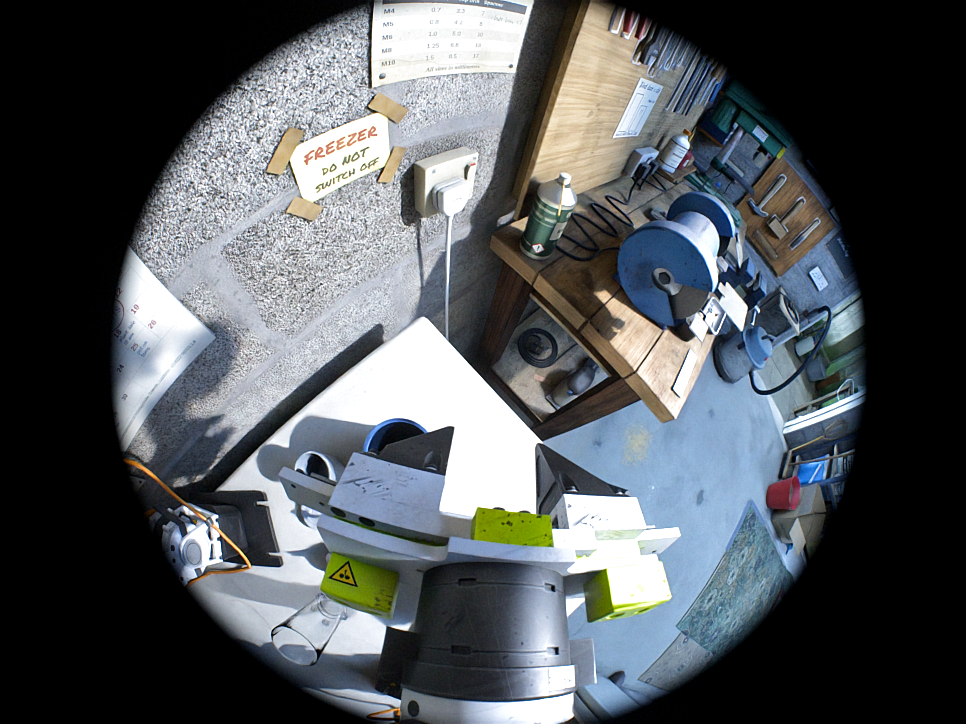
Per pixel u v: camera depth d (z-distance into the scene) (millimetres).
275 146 157
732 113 533
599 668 833
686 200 454
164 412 212
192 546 163
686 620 953
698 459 1374
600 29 163
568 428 929
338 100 163
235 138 117
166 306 155
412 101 218
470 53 189
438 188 324
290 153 174
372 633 281
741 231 867
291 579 290
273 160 165
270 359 366
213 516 231
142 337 139
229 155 125
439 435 165
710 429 1461
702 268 312
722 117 582
